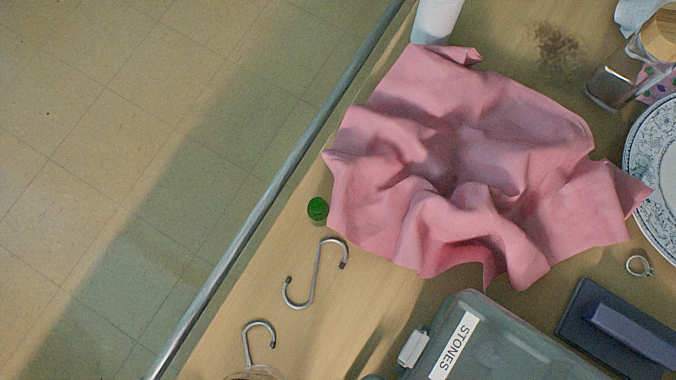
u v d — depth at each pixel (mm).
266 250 457
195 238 1414
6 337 1343
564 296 440
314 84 1548
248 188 1455
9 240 1421
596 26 520
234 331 436
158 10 1637
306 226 463
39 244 1416
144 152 1492
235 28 1612
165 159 1485
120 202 1448
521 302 440
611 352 415
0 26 1631
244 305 443
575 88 499
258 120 1516
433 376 362
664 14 387
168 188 1458
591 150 480
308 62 1571
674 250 434
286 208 468
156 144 1499
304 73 1560
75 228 1428
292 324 437
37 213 1443
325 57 1575
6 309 1364
